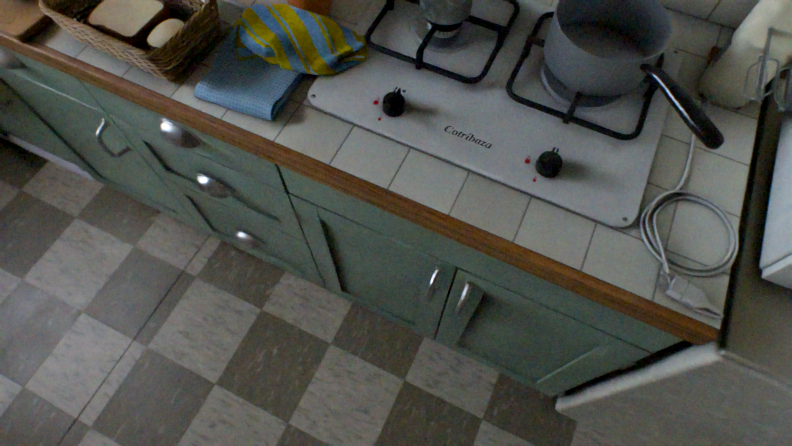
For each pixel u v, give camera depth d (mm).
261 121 788
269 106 772
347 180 740
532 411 1423
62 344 1490
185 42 787
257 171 919
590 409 1195
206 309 1545
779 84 877
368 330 1522
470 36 862
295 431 1391
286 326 1524
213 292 1570
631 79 722
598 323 814
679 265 682
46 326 1514
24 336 1500
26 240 1642
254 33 814
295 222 1069
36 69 990
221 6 903
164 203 1502
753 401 746
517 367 1278
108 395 1427
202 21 806
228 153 908
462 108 794
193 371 1460
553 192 726
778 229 688
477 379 1461
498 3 904
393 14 887
